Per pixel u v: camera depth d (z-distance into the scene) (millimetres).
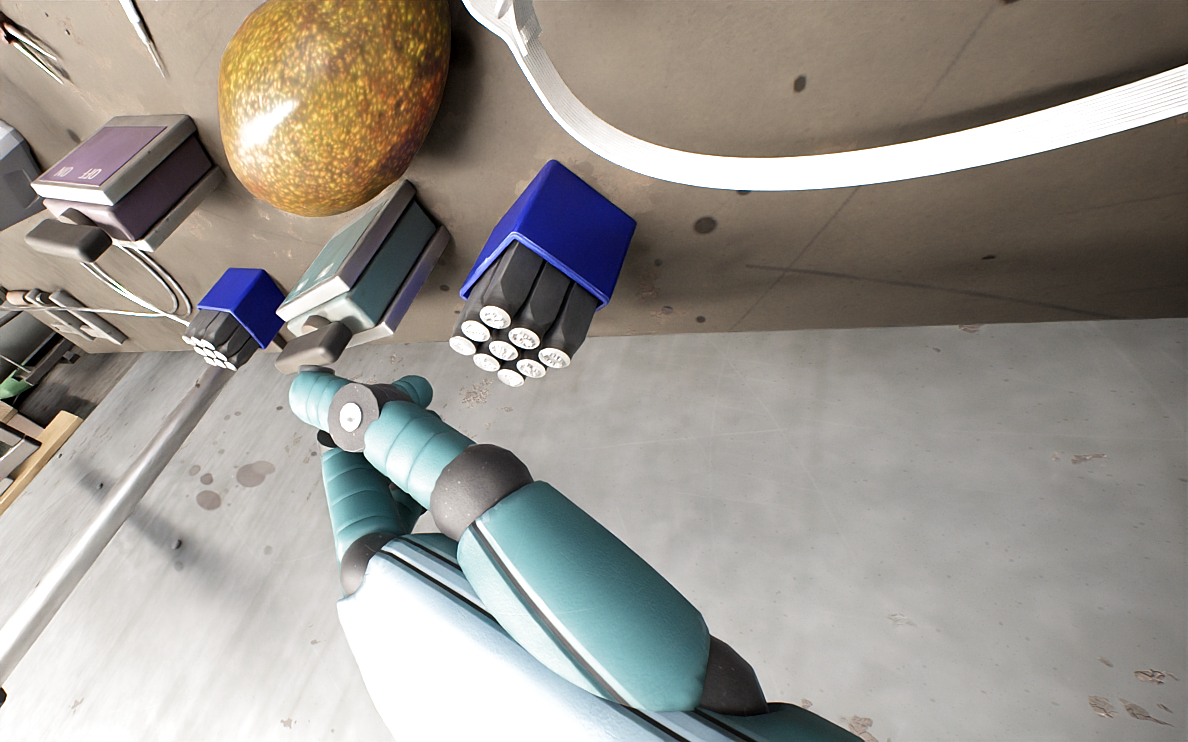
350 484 91
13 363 1243
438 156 208
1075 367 209
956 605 186
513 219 181
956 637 181
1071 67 109
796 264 177
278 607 387
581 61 153
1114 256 134
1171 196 119
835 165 110
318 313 225
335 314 217
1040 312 154
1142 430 187
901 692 180
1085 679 160
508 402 385
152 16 214
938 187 139
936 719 172
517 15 108
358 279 208
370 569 72
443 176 216
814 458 243
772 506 240
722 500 254
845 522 220
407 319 334
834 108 134
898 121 130
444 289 286
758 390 280
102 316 733
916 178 139
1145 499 176
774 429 262
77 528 719
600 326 252
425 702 60
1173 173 116
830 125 138
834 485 231
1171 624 157
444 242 240
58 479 920
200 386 435
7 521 936
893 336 257
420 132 162
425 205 236
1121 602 165
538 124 176
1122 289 139
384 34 135
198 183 275
